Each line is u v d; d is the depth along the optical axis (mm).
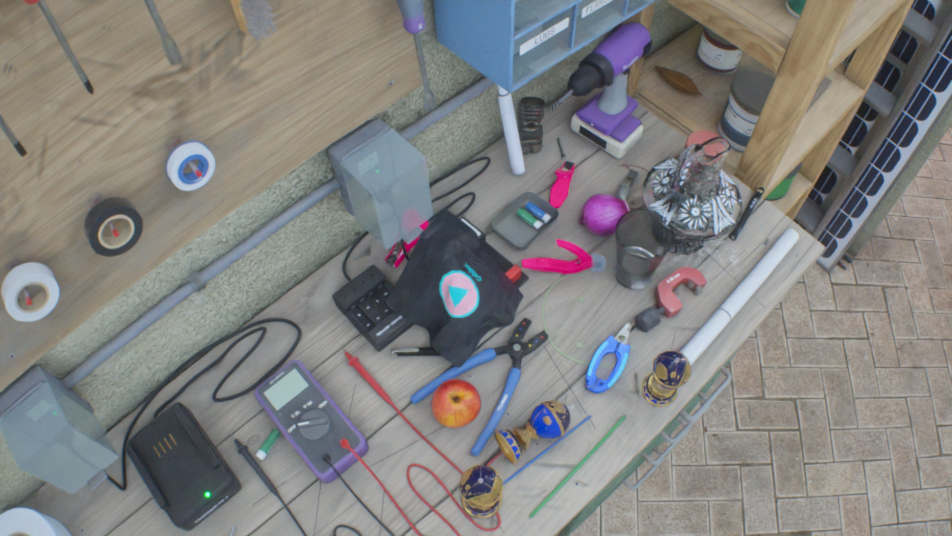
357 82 831
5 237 589
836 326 2019
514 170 1174
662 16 1374
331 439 918
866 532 1695
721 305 1036
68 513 893
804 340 2000
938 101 1487
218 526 893
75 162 604
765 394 1920
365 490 921
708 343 1002
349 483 926
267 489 921
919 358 1954
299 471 934
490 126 1203
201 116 690
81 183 626
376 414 976
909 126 1599
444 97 1050
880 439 1829
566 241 1026
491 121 1194
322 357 1022
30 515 837
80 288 713
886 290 2081
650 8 1162
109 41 546
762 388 1925
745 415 1887
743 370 1956
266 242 981
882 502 1734
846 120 1499
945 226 2208
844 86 1405
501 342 1031
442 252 976
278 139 800
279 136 798
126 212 645
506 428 964
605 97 1150
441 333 984
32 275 599
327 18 723
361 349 1028
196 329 990
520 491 918
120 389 941
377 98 879
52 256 653
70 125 572
